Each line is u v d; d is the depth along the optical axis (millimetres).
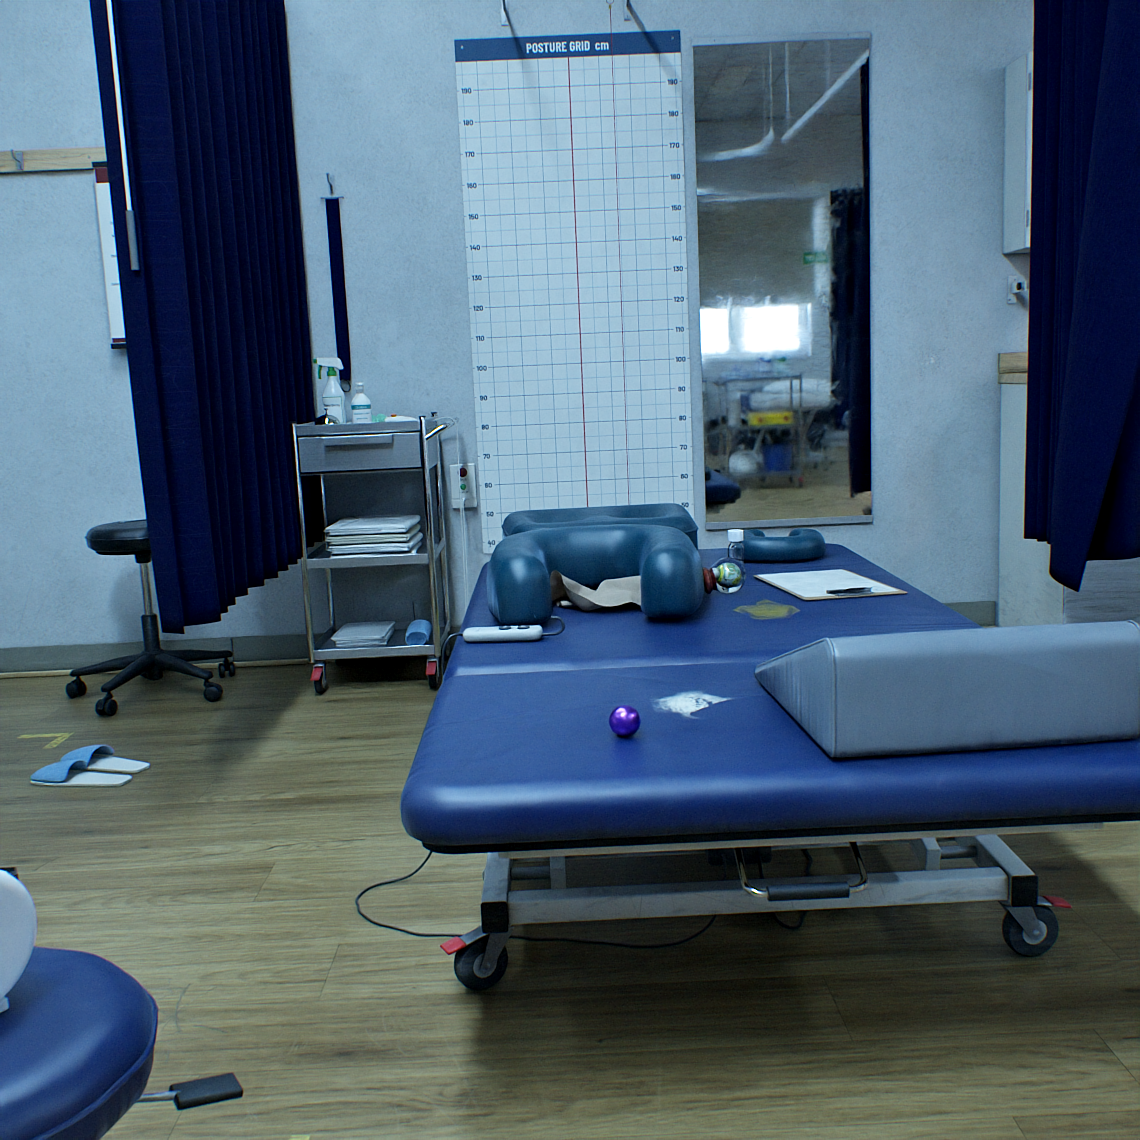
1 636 4220
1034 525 3435
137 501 4153
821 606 2427
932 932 2043
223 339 2991
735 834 1470
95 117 3952
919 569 4235
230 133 3172
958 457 4175
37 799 2929
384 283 4051
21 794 2971
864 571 2815
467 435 4135
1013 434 4025
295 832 2634
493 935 1903
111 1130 1597
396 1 3911
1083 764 1454
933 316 4098
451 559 4202
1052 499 3134
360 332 4075
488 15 3922
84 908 2293
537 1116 1585
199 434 2698
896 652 1461
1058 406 3219
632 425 4133
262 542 3337
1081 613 3680
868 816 1446
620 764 1511
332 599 4149
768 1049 1716
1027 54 3781
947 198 4037
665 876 2318
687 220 4034
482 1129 1563
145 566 3846
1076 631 1487
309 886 2347
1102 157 2894
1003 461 4126
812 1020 1786
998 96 3988
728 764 1492
